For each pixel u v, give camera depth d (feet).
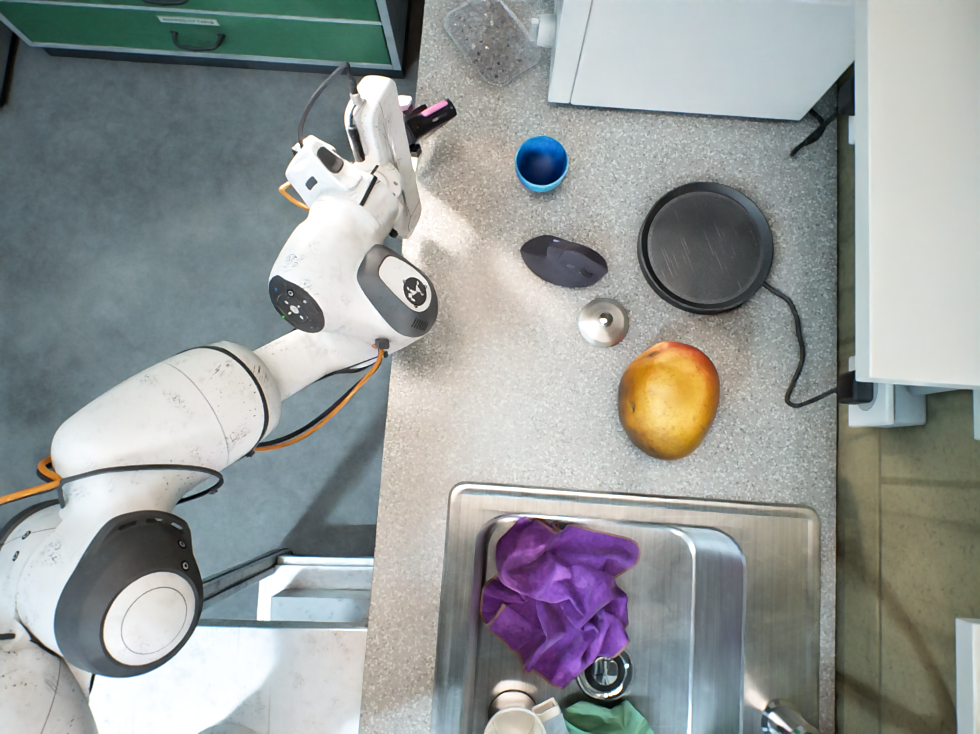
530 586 3.456
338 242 2.432
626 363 3.172
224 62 6.433
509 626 3.503
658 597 3.572
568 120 3.330
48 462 1.901
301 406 6.091
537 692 3.506
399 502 3.084
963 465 2.286
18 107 6.458
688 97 3.150
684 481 3.101
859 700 2.804
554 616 3.513
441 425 3.131
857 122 1.647
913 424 2.502
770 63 2.847
